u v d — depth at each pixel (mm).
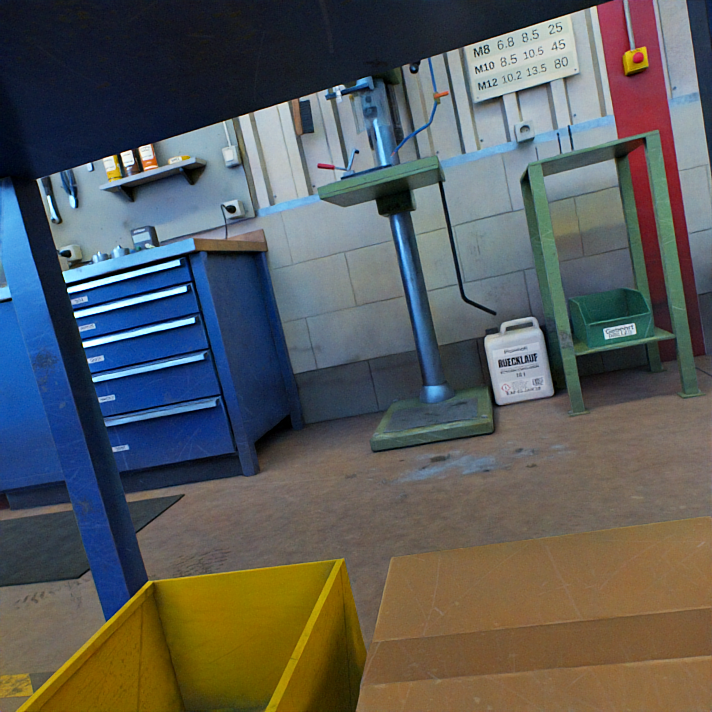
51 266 666
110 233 3033
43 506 2569
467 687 356
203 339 2247
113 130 566
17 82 424
